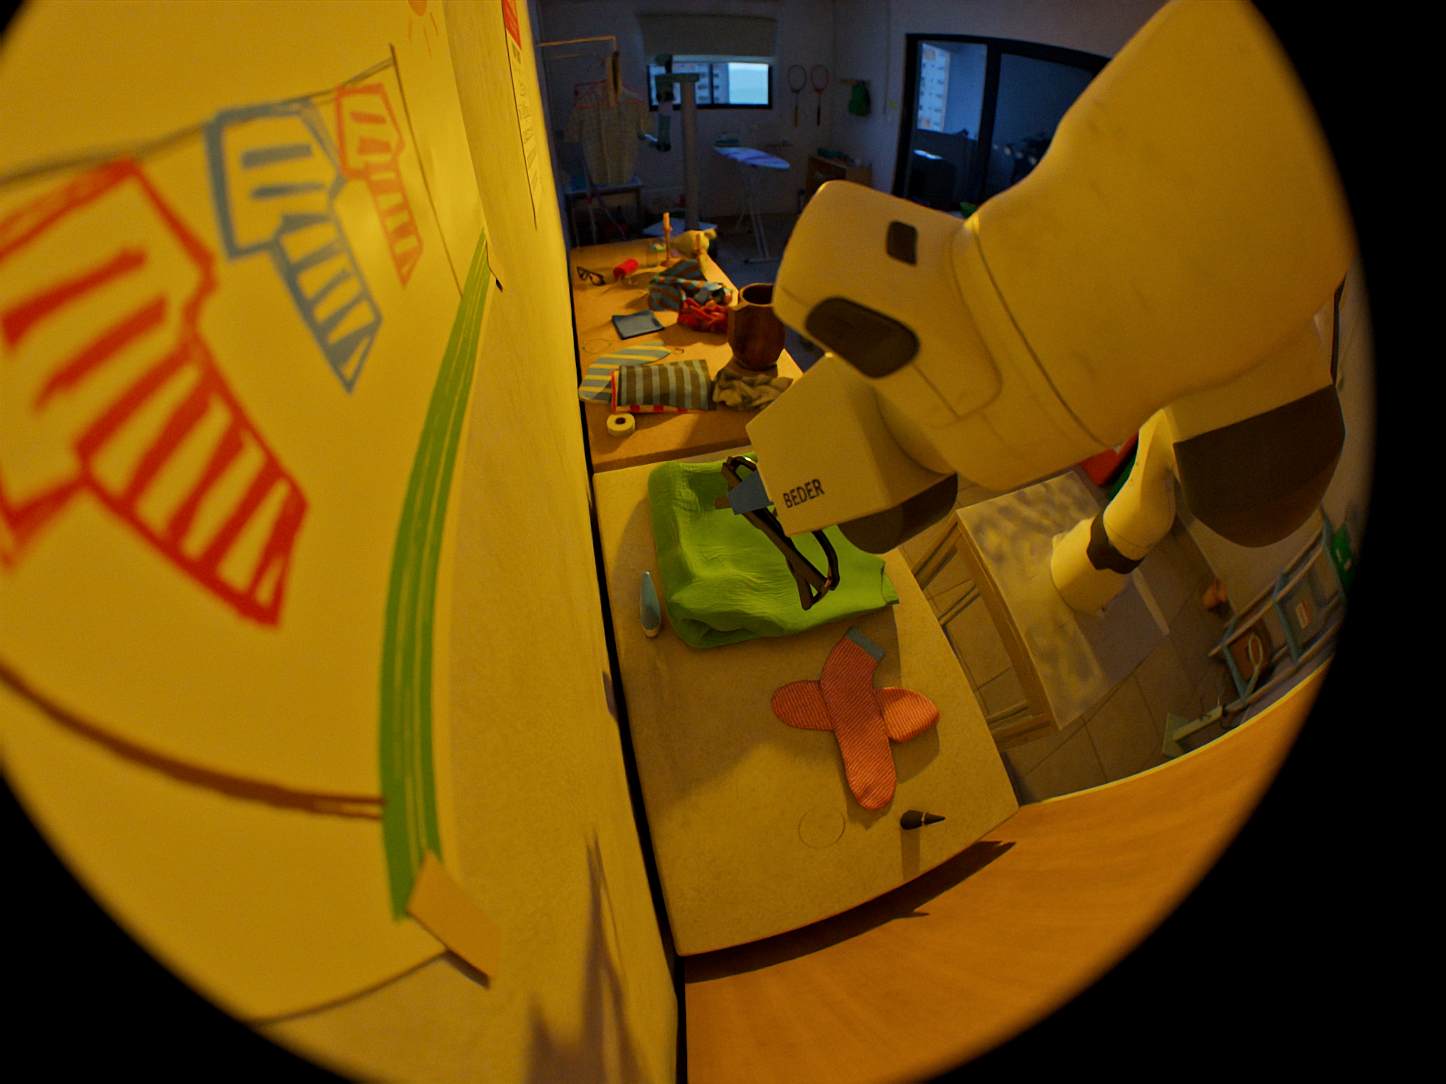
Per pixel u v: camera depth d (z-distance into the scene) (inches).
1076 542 18.25
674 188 160.24
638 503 27.16
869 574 21.07
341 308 3.06
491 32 11.76
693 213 129.31
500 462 7.98
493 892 2.44
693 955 9.52
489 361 8.40
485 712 4.29
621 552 24.52
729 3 114.93
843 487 6.22
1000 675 39.36
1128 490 14.22
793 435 7.26
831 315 4.36
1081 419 2.90
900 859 9.77
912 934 5.63
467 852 2.50
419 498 4.09
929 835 10.25
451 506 4.93
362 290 3.44
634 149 82.49
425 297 5.09
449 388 5.61
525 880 3.16
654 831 12.95
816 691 17.09
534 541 9.58
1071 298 2.63
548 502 12.62
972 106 174.58
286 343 2.30
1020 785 26.60
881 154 127.71
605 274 58.29
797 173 163.90
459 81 7.50
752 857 11.51
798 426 7.08
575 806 6.41
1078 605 16.88
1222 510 2.13
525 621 7.22
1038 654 15.98
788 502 7.75
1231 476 1.99
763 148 155.25
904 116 110.04
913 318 3.83
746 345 37.28
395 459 3.72
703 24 119.18
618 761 14.01
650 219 156.66
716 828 12.82
